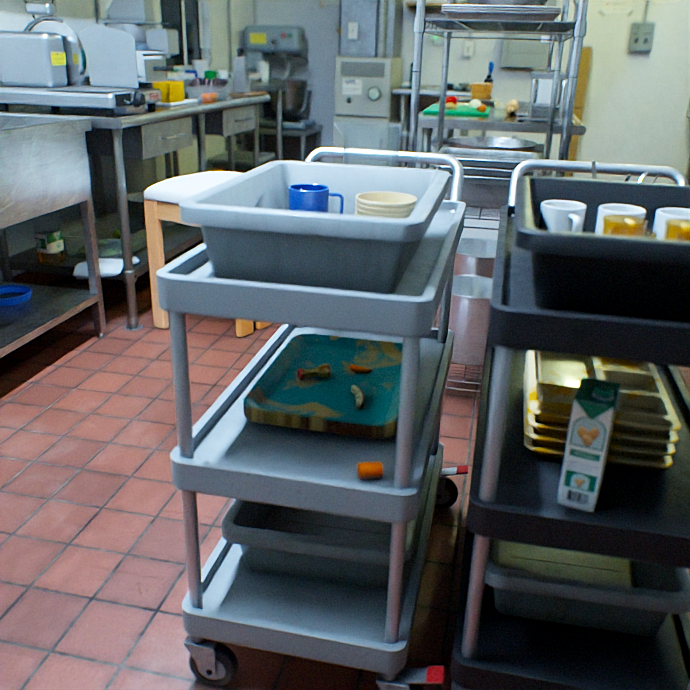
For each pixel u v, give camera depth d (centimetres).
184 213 108.3
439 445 192.2
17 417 239.6
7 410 243.9
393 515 115.4
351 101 559.6
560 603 133.4
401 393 109.3
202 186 286.3
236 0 566.7
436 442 190.8
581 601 132.2
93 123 278.9
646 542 107.5
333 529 160.7
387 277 108.4
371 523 163.1
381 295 103.0
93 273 294.5
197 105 344.4
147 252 336.7
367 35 549.6
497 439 108.3
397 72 574.5
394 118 584.4
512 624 136.0
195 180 293.5
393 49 553.4
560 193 141.2
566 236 97.0
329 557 137.2
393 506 114.7
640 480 124.1
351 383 150.0
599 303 103.1
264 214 105.0
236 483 119.7
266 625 130.7
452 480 212.0
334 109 566.7
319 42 604.7
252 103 413.7
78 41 299.1
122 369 277.1
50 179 255.8
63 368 276.4
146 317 330.3
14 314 272.8
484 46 579.0
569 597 128.7
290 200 142.7
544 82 380.8
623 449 124.4
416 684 131.9
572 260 100.8
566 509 115.5
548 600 133.6
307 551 137.6
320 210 142.3
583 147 591.0
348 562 140.7
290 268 111.1
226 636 133.2
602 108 577.3
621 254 96.3
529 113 313.8
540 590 129.3
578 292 103.0
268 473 118.2
